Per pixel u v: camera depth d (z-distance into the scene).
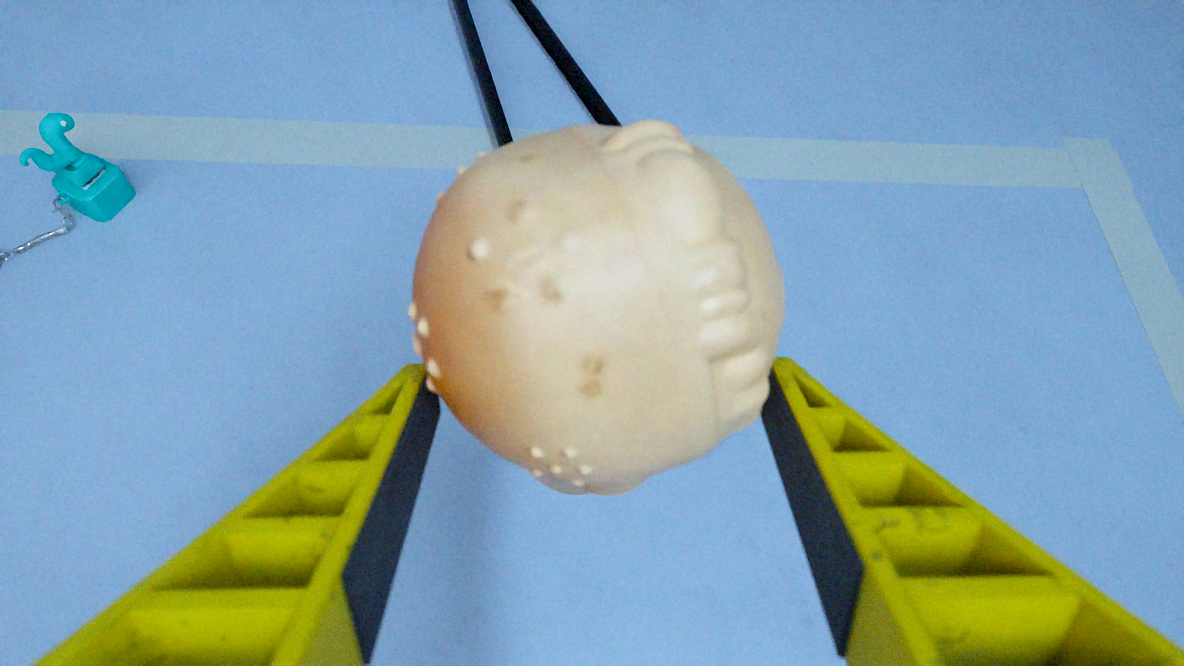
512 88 0.497
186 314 0.399
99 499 0.351
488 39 0.517
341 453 0.109
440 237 0.103
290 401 0.382
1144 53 0.573
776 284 0.108
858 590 0.085
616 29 0.533
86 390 0.375
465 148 0.469
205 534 0.089
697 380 0.100
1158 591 0.376
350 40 0.504
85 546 0.341
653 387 0.098
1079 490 0.398
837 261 0.454
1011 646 0.082
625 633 0.344
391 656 0.331
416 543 0.354
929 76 0.539
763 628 0.350
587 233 0.093
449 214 0.103
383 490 0.098
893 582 0.080
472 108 0.486
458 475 0.371
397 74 0.494
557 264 0.092
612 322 0.093
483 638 0.337
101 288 0.402
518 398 0.097
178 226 0.424
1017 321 0.445
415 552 0.352
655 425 0.101
